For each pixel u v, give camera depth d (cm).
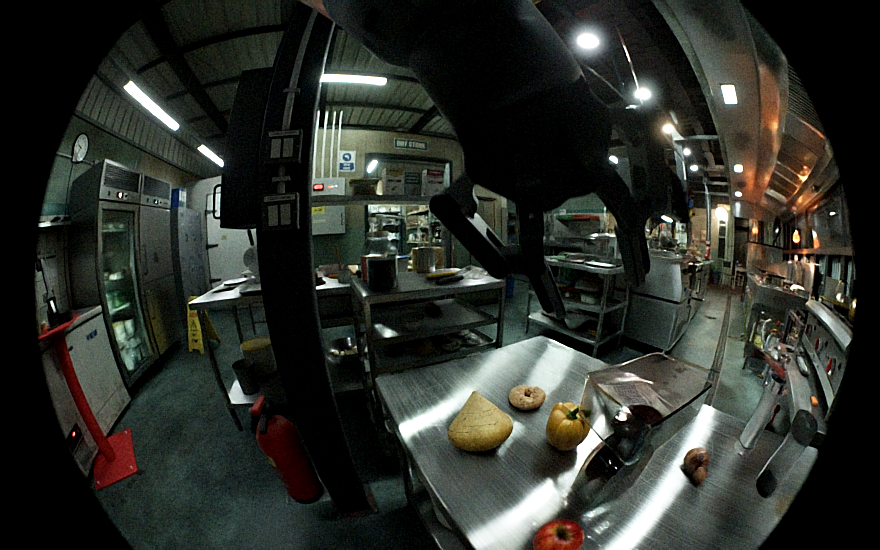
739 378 110.5
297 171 51.1
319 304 127.9
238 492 64.4
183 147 234.9
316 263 276.0
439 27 6.5
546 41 6.3
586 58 206.6
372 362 88.5
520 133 10.3
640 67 179.1
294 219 50.4
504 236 388.8
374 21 6.9
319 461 65.0
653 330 191.8
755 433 15.6
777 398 12.9
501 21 5.9
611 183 10.1
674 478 23.5
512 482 34.1
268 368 139.1
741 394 92.2
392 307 132.1
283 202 48.5
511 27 6.0
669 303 175.3
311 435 62.9
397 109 391.4
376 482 93.8
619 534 18.1
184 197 233.0
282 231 52.4
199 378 145.5
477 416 41.3
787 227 154.2
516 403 54.7
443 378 70.1
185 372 146.5
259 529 50.0
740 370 119.6
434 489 33.6
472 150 11.2
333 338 263.7
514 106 8.8
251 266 129.1
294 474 60.7
